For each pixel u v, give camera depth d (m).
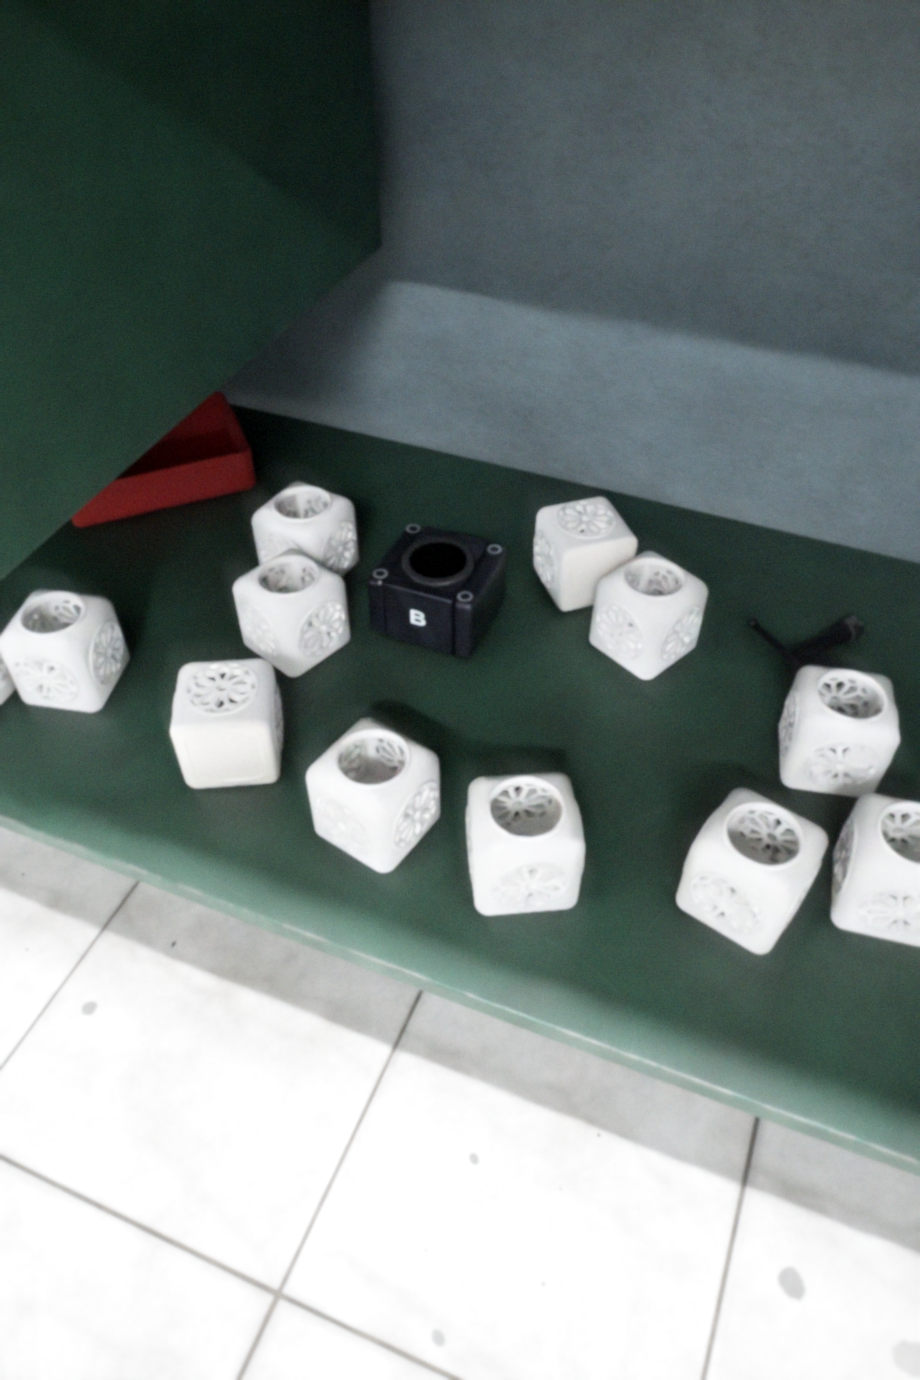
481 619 0.895
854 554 1.023
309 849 0.764
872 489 1.031
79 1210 0.747
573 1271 0.721
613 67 0.855
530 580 0.989
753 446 1.050
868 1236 0.738
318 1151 0.780
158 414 0.714
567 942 0.710
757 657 0.915
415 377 1.153
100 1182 0.761
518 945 0.708
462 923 0.720
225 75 0.675
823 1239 0.737
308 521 0.923
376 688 0.884
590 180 0.928
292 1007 0.864
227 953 0.900
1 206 0.532
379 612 0.904
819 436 1.014
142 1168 0.769
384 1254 0.728
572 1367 0.679
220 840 0.769
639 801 0.798
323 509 0.984
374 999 0.870
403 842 0.738
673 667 0.905
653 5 0.812
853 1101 0.631
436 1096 0.811
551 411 1.115
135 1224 0.742
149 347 0.683
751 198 0.885
